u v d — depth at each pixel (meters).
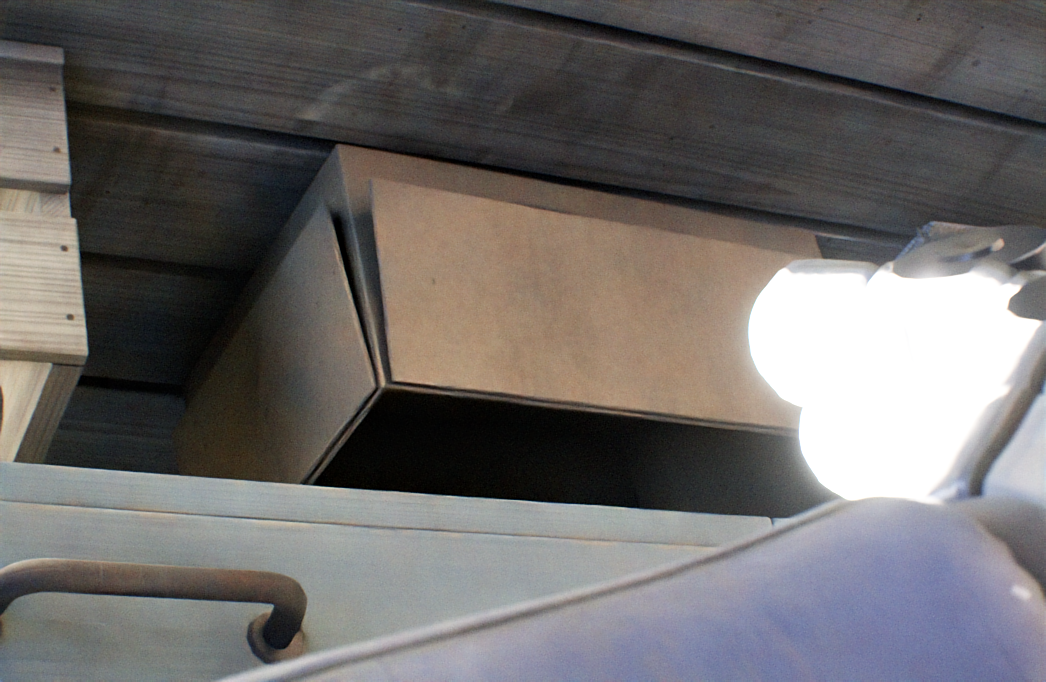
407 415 1.396
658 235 1.200
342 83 1.097
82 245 1.168
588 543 0.700
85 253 1.190
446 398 1.388
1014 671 0.082
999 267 0.133
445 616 0.652
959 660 0.081
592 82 1.142
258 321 1.175
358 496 0.672
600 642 0.080
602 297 1.152
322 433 1.097
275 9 1.036
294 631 0.605
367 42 1.073
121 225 1.161
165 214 1.161
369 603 0.641
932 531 0.086
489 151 1.176
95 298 1.215
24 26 1.005
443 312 1.086
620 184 1.230
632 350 1.146
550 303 1.129
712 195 1.260
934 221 1.334
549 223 1.157
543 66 1.121
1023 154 1.292
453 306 1.091
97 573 0.555
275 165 1.145
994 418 0.103
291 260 1.141
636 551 0.708
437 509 0.685
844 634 0.081
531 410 1.426
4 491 0.607
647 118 1.180
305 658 0.083
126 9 1.011
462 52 1.097
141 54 1.042
